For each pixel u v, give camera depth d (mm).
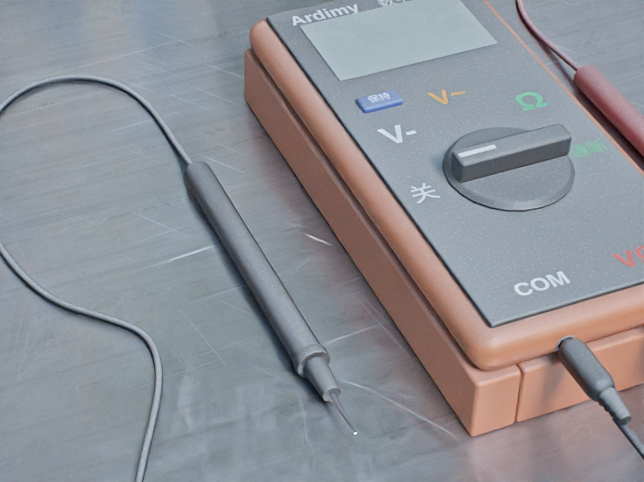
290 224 546
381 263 508
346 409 484
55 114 587
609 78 612
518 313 462
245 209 551
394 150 515
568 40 630
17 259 529
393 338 507
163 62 612
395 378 494
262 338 505
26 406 482
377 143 518
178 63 612
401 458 471
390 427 480
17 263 528
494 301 465
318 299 519
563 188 500
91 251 533
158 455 469
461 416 479
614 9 647
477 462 471
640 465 472
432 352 487
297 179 564
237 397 487
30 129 580
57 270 526
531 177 502
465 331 463
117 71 607
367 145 517
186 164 568
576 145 519
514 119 529
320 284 524
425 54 554
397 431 479
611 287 471
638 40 631
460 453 473
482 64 551
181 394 487
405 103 534
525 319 463
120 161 568
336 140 525
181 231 542
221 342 504
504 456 473
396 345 505
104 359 497
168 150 573
